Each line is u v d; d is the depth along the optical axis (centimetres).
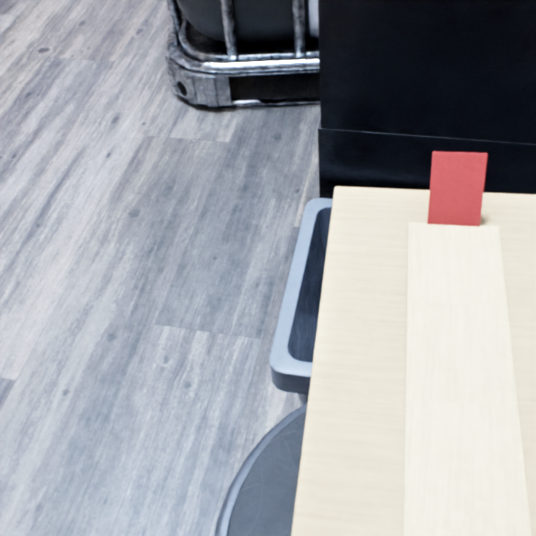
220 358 109.7
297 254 92.6
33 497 96.0
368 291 35.5
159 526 91.9
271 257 123.8
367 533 27.1
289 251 124.5
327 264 36.9
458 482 28.2
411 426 30.0
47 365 111.1
